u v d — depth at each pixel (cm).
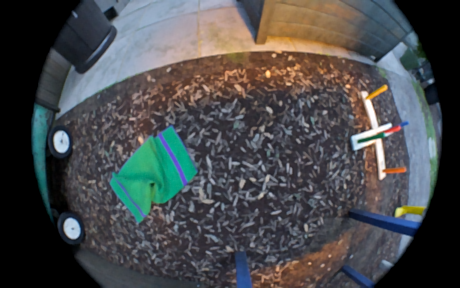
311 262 36.6
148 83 50.2
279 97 50.7
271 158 45.9
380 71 62.4
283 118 49.0
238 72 52.3
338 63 57.8
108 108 47.2
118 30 60.5
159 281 28.8
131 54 53.9
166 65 52.3
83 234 28.4
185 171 43.2
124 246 34.1
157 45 55.0
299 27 45.3
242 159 45.5
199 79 51.1
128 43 56.5
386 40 37.8
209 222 40.5
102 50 52.1
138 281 24.4
